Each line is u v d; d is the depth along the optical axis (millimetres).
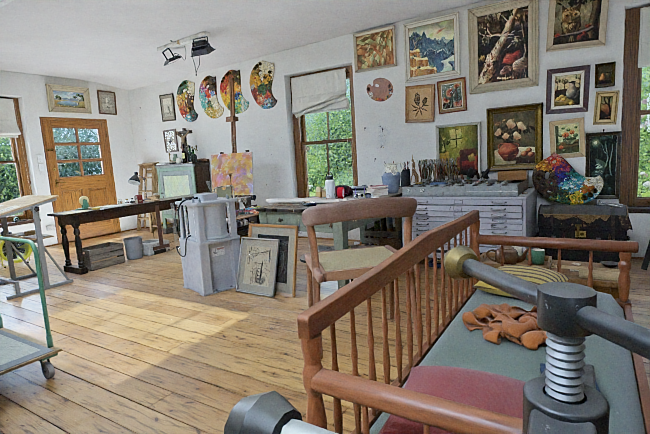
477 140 4773
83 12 4186
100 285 4405
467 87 4780
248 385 2273
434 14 4852
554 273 2154
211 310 3459
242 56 6199
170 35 5107
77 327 3265
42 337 3110
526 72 4423
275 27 5043
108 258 5343
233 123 6127
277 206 3890
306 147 6266
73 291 4246
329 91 5796
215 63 6501
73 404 2193
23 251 5654
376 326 2941
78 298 4003
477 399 1093
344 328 2940
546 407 384
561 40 4219
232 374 2401
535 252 2680
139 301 3804
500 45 4511
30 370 2601
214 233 3910
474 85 4692
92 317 3465
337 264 2572
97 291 4195
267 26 4987
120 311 3569
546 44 4270
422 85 5000
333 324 1136
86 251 5043
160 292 4035
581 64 4182
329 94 5778
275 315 3262
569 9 4141
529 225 4035
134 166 8171
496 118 4633
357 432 1281
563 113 4325
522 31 4382
